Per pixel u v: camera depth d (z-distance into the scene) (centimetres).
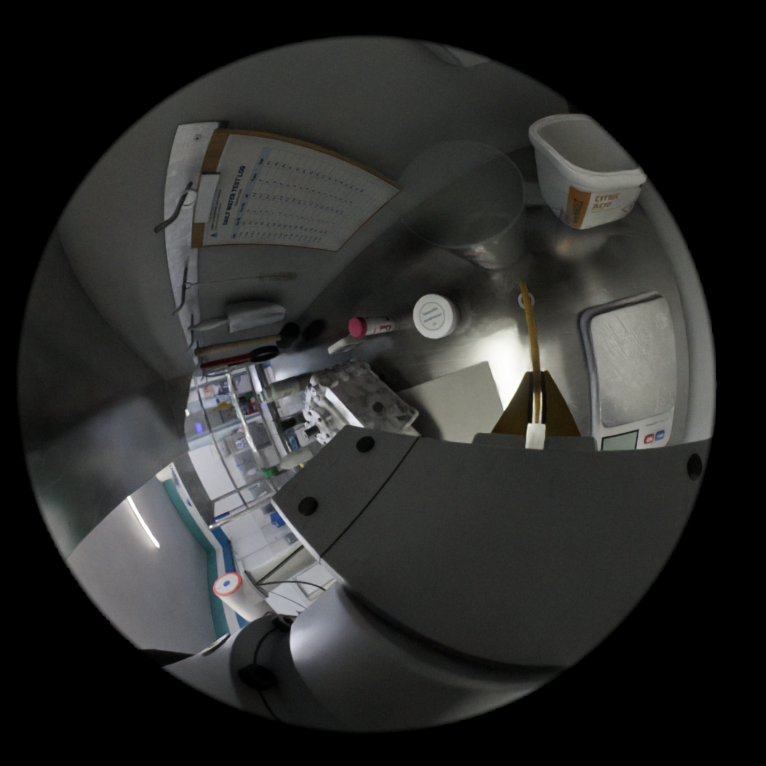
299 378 72.7
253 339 51.4
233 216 13.1
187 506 219.4
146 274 13.9
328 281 45.1
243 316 35.2
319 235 22.4
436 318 25.8
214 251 19.6
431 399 35.1
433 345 32.1
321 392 33.9
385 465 5.1
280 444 117.3
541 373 7.5
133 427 19.9
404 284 32.2
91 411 8.0
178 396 54.9
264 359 72.4
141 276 13.4
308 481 5.8
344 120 7.4
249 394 524.2
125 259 8.8
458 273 25.1
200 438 270.1
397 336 36.8
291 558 45.7
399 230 28.8
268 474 72.7
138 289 14.7
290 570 42.6
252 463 297.4
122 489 10.1
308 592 138.4
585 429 16.4
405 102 5.1
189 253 16.5
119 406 16.2
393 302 35.1
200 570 144.6
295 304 50.8
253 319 37.4
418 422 38.7
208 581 138.5
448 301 24.2
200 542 209.2
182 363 49.1
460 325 27.7
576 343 15.9
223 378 317.2
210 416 559.4
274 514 298.1
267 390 66.7
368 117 7.3
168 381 52.7
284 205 14.9
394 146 12.0
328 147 10.9
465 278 24.6
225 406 591.5
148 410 29.8
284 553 47.1
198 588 103.5
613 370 10.7
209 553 209.1
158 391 41.3
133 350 25.4
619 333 9.2
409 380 37.8
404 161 14.7
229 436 306.6
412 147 12.2
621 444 10.4
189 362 51.7
